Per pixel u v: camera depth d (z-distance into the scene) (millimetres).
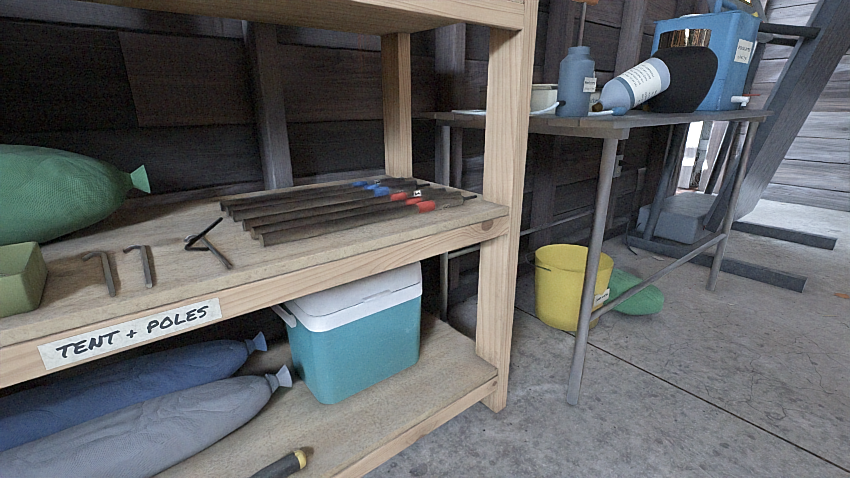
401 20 865
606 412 1033
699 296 1644
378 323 880
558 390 1111
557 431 974
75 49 788
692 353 1274
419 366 992
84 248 604
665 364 1221
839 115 2827
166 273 518
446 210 815
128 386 781
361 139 1238
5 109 750
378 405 865
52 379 903
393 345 930
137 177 691
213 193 1013
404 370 977
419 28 962
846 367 1209
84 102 817
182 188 978
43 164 583
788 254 2094
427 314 1232
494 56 792
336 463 727
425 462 890
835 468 877
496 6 674
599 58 1942
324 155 1175
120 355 977
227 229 693
